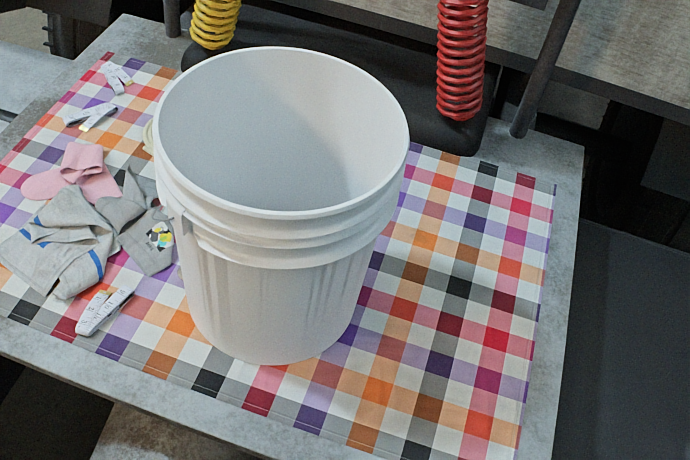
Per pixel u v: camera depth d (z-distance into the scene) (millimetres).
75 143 1186
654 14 1204
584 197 2548
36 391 1912
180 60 1403
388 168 862
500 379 993
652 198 1867
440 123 1295
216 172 981
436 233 1168
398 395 956
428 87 1360
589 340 1230
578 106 3165
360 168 950
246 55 861
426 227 1174
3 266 1012
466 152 1300
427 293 1081
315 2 1423
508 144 1352
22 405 1877
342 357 986
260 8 1480
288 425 908
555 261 1161
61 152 1186
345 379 963
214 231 720
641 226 1926
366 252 844
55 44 2125
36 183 1128
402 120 801
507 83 1561
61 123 1235
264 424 904
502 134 1371
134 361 938
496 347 1029
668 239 1932
